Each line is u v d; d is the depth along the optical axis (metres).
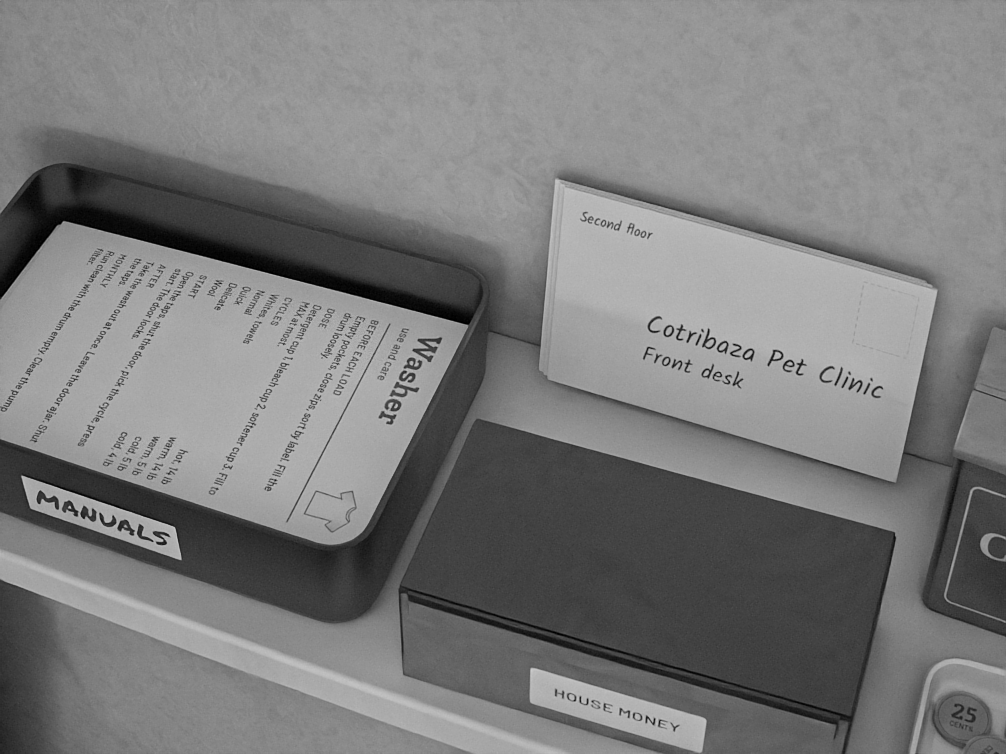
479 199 0.828
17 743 1.333
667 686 0.684
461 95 0.794
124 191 0.875
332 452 0.789
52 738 1.305
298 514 0.765
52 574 0.776
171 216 0.874
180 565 0.765
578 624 0.693
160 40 0.838
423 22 0.776
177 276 0.862
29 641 1.229
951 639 0.754
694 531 0.723
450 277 0.835
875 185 0.742
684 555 0.715
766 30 0.715
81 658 1.215
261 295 0.854
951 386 0.792
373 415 0.803
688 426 0.835
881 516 0.800
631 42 0.743
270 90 0.833
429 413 0.769
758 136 0.749
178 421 0.800
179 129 0.870
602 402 0.844
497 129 0.798
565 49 0.758
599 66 0.757
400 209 0.849
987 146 0.709
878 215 0.751
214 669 1.159
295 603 0.752
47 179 0.880
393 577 0.776
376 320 0.843
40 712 1.287
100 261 0.869
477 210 0.832
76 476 0.750
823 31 0.705
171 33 0.833
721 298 0.788
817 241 0.771
